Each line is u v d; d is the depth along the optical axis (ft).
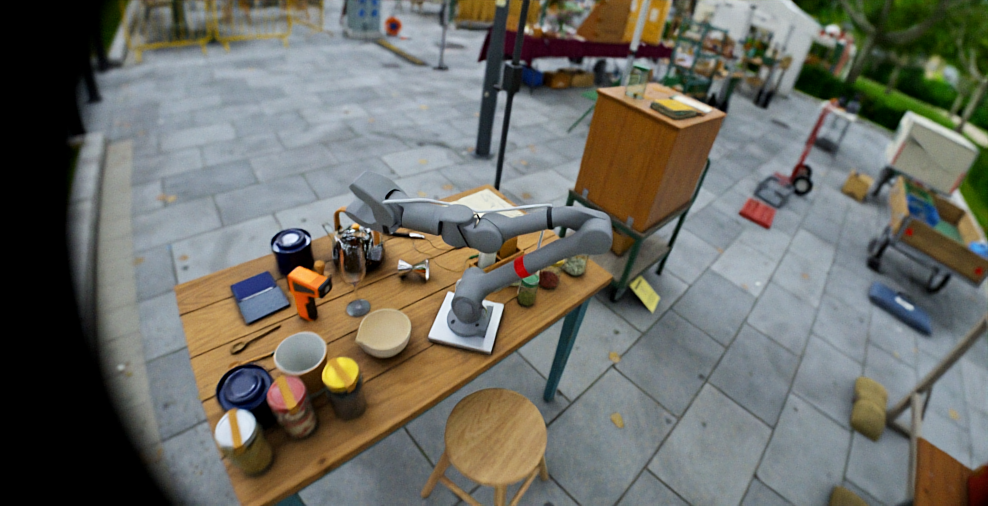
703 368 6.335
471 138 11.905
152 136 7.925
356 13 18.777
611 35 19.219
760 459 5.016
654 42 23.496
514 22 16.126
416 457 4.153
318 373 2.198
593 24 18.152
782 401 5.987
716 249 9.651
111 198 5.845
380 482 3.788
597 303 7.163
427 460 4.162
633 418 5.288
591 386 5.623
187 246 5.644
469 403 3.535
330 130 10.356
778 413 5.763
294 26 19.546
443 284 3.496
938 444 5.504
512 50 16.146
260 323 2.612
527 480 3.804
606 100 5.893
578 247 2.587
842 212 13.843
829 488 4.694
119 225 5.419
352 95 12.787
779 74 34.713
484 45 16.937
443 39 16.888
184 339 4.329
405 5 32.206
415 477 3.951
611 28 18.937
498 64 9.734
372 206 2.493
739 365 6.533
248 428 1.673
